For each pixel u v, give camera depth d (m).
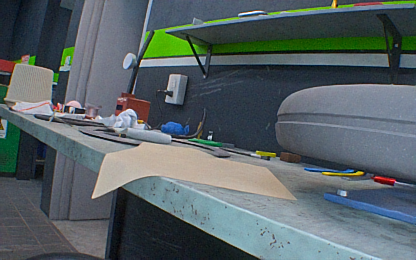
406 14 0.630
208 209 0.260
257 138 1.056
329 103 0.242
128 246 1.526
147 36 1.467
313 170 0.669
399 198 0.386
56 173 2.344
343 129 0.225
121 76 2.576
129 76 2.630
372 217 0.279
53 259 1.262
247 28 0.977
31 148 3.283
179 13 1.433
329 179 0.569
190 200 0.276
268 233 0.218
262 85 1.063
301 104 0.280
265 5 1.088
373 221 0.262
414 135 0.185
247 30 0.997
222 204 0.250
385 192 0.431
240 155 0.778
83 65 2.364
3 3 4.246
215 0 1.271
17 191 2.831
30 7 3.788
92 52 2.409
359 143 0.215
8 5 4.303
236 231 0.237
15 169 3.256
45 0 3.248
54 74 4.993
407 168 0.191
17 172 3.218
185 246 1.242
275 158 0.904
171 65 1.427
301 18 0.805
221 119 1.178
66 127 0.658
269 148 1.019
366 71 0.821
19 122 0.742
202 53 1.290
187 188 0.280
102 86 2.470
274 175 0.485
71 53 2.365
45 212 2.438
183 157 0.498
